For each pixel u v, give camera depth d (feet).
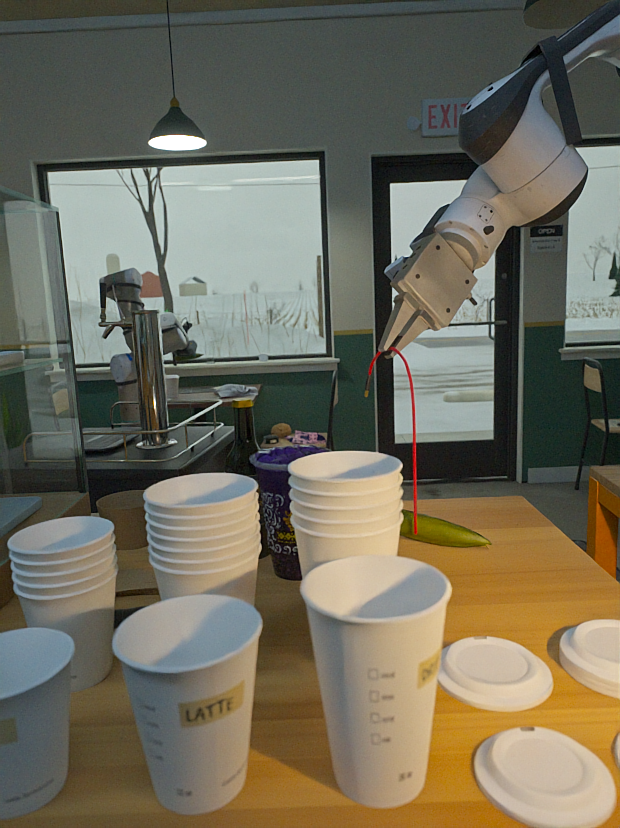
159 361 5.453
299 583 2.311
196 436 5.940
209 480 1.842
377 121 12.164
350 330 12.867
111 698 1.672
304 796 1.311
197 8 11.605
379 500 1.578
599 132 12.187
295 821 1.248
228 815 1.270
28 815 1.293
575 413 13.155
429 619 1.183
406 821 1.237
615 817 1.224
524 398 13.103
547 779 1.280
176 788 1.256
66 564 1.613
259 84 12.054
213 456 6.041
